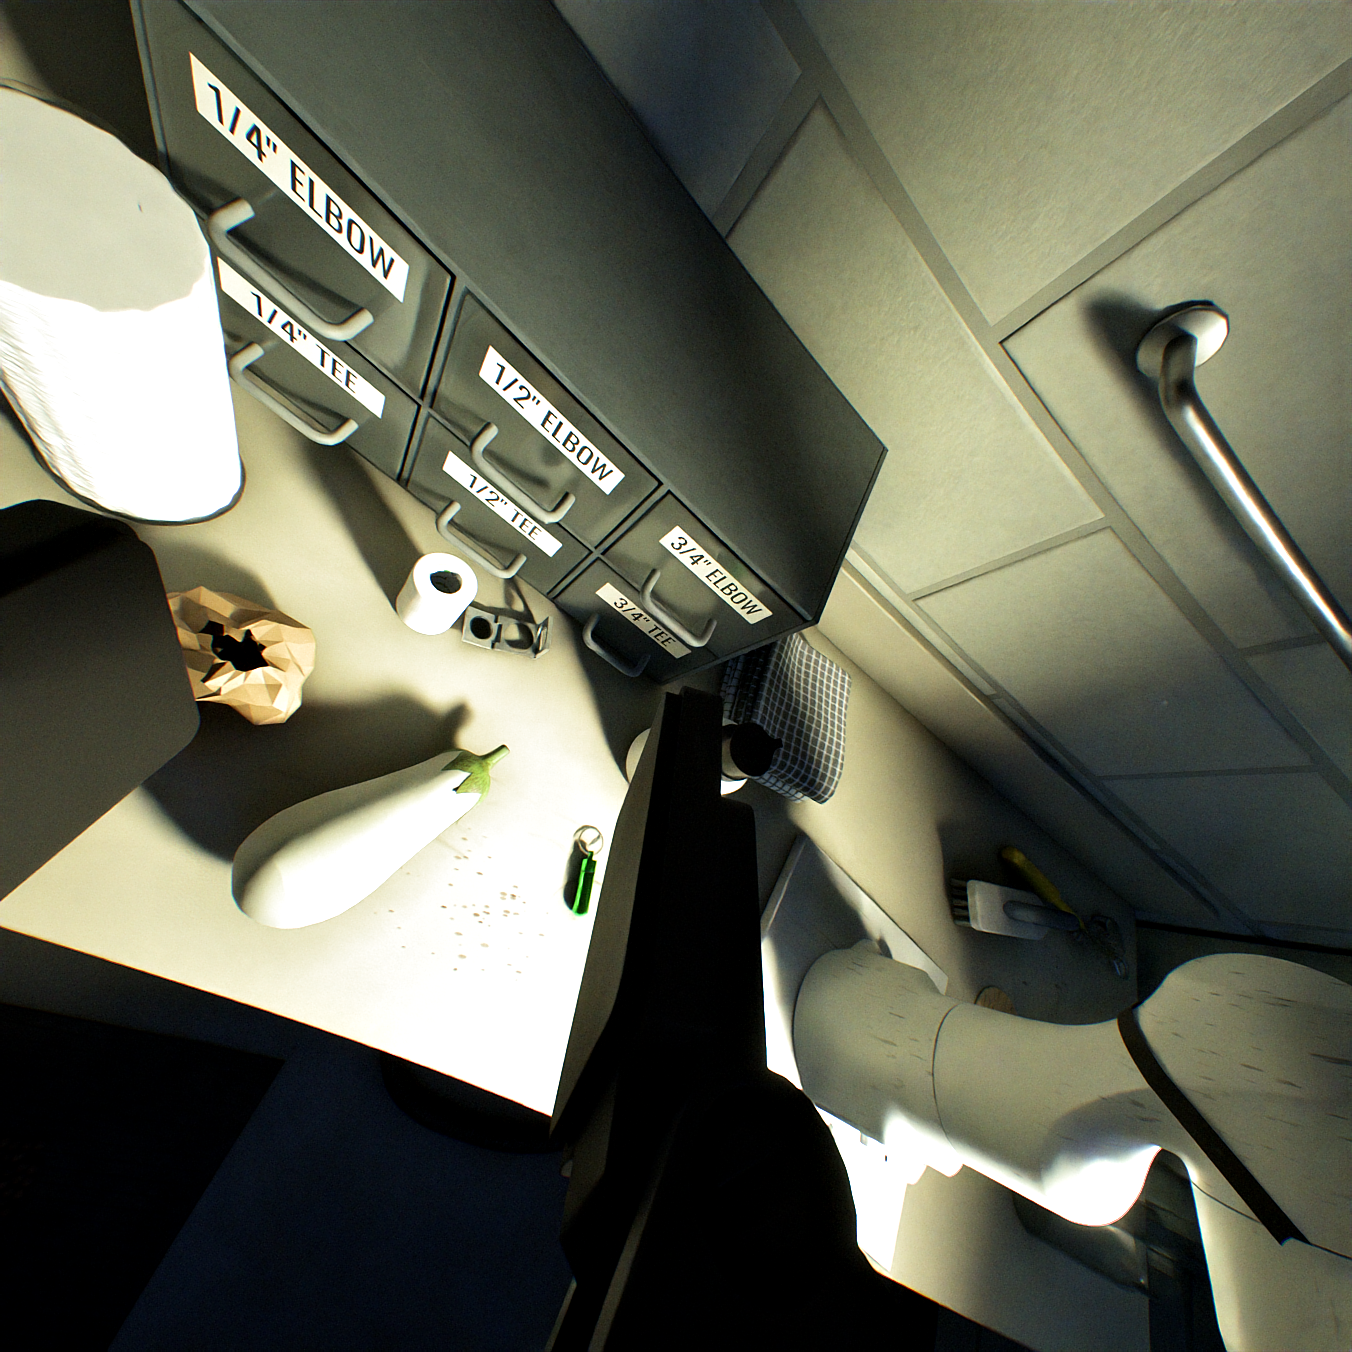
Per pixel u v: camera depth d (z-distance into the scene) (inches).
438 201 12.91
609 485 15.75
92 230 10.72
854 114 16.07
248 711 15.92
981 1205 27.87
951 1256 26.29
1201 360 17.06
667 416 15.31
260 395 17.13
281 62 11.76
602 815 21.59
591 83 16.16
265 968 15.80
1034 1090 17.27
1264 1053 14.15
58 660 2.34
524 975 19.03
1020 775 34.22
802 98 16.24
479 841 19.06
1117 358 17.82
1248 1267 13.71
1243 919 39.06
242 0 11.63
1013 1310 27.51
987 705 30.70
